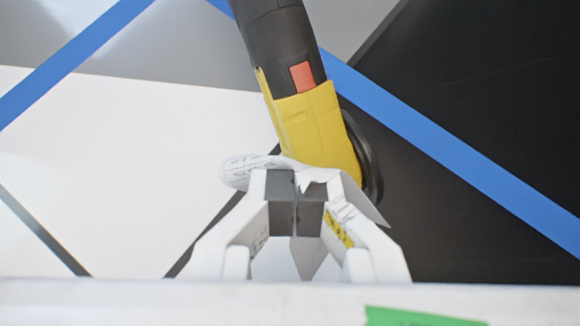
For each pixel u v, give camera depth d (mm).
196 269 68
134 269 230
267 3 149
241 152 258
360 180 187
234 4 160
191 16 300
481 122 265
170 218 242
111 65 284
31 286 57
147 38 293
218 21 298
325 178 95
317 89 161
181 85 277
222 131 264
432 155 256
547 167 253
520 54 286
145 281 59
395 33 293
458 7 302
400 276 67
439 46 289
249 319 52
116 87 277
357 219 81
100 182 251
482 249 234
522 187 248
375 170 173
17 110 270
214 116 268
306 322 52
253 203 86
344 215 83
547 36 292
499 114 267
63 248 235
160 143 261
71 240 237
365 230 78
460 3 304
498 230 238
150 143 261
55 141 261
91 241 237
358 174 184
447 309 54
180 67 283
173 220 241
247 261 70
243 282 59
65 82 279
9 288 56
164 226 240
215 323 51
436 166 254
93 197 247
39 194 248
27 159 257
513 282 227
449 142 260
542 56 285
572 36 291
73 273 230
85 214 243
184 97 274
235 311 53
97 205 245
